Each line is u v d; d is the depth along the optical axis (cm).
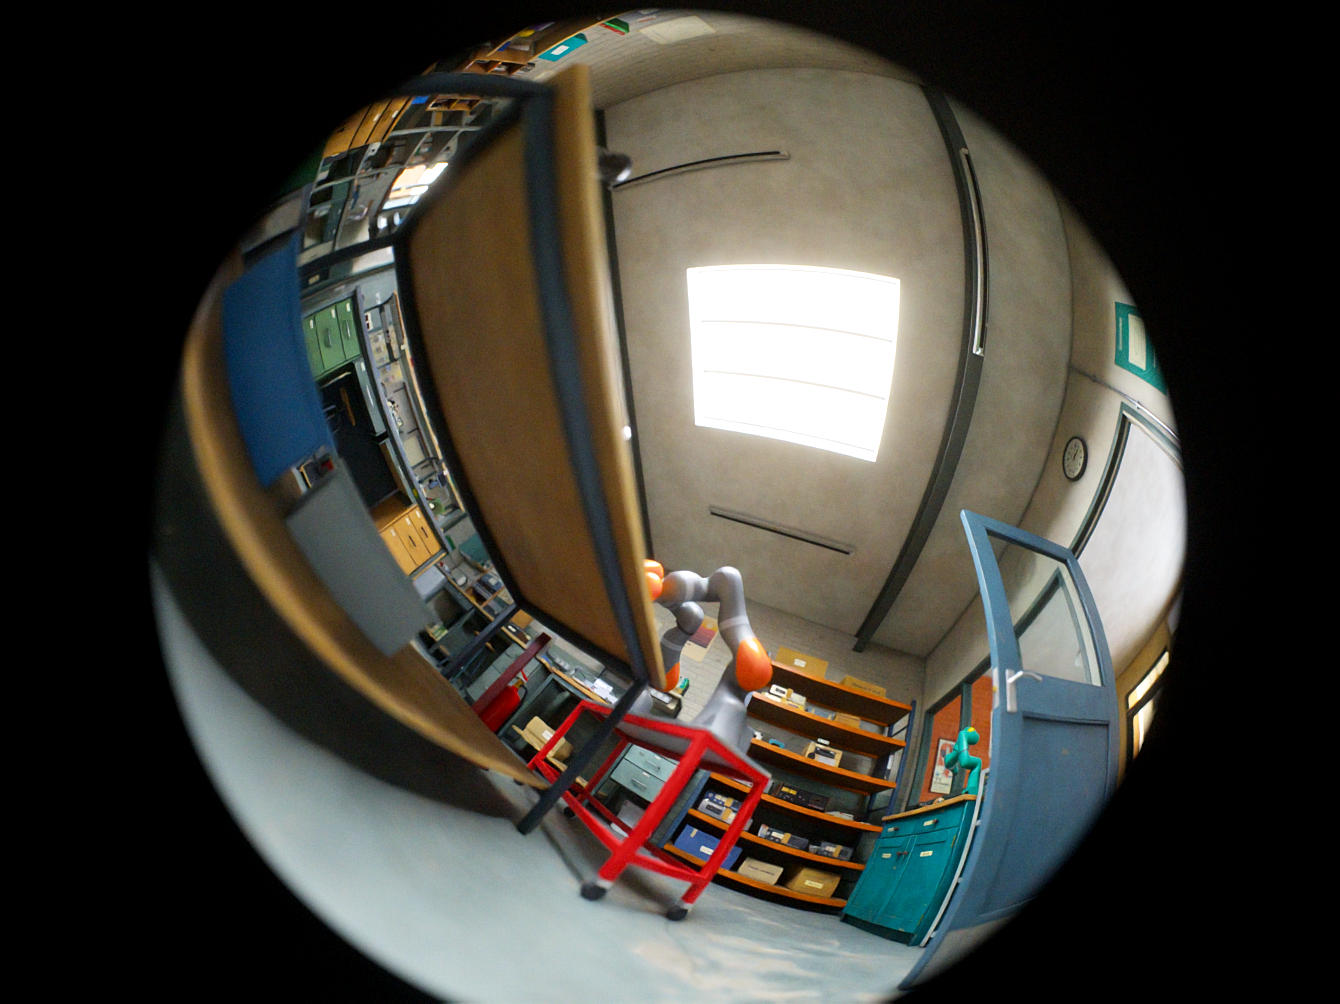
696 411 278.3
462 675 311.0
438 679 92.0
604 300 40.7
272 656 22.9
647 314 239.8
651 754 201.2
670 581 134.6
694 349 244.1
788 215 135.3
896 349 157.0
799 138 83.4
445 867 23.3
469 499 109.1
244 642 15.4
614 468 58.5
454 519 453.8
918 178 62.8
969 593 208.6
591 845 97.6
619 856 53.7
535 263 34.6
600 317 41.5
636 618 89.2
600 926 30.6
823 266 149.5
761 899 108.4
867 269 134.2
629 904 49.9
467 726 69.1
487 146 22.3
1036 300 61.5
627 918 39.7
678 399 277.9
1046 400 94.7
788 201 127.4
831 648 313.8
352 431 174.1
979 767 80.0
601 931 28.4
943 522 199.1
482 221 36.4
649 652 99.3
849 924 57.3
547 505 80.1
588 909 37.0
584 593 99.1
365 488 199.8
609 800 205.2
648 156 135.3
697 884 57.7
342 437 166.9
